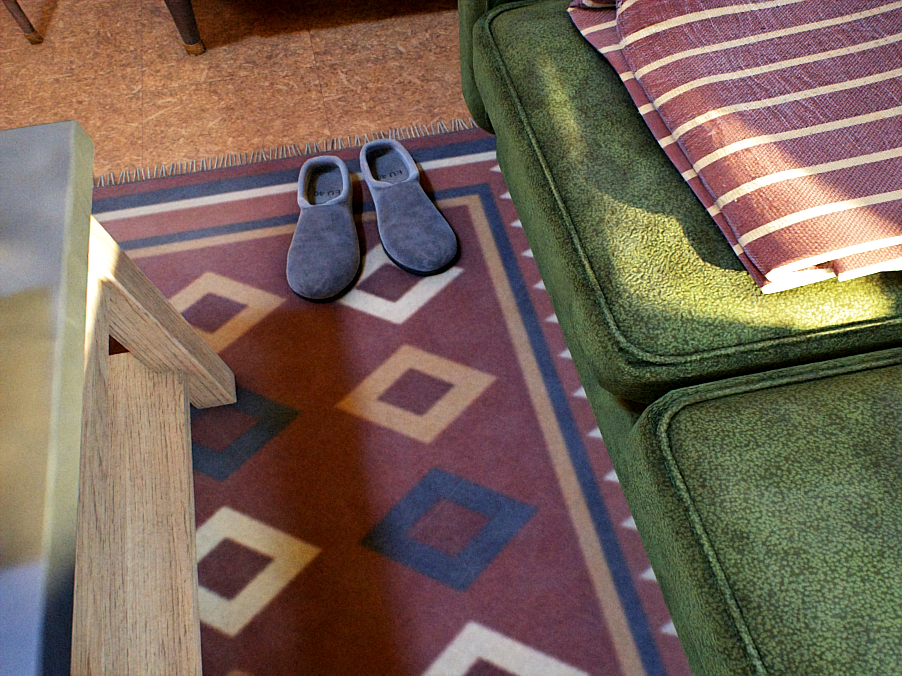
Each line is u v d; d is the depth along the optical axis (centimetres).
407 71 120.4
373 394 87.7
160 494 68.9
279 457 83.8
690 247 48.1
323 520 79.6
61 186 47.4
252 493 81.6
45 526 35.2
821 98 50.2
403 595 75.1
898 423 40.7
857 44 53.2
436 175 106.8
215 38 127.1
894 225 43.6
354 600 75.0
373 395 87.7
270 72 121.6
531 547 77.2
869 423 40.8
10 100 120.3
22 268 43.9
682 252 47.9
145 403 74.3
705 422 42.5
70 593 35.6
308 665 71.8
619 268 48.4
